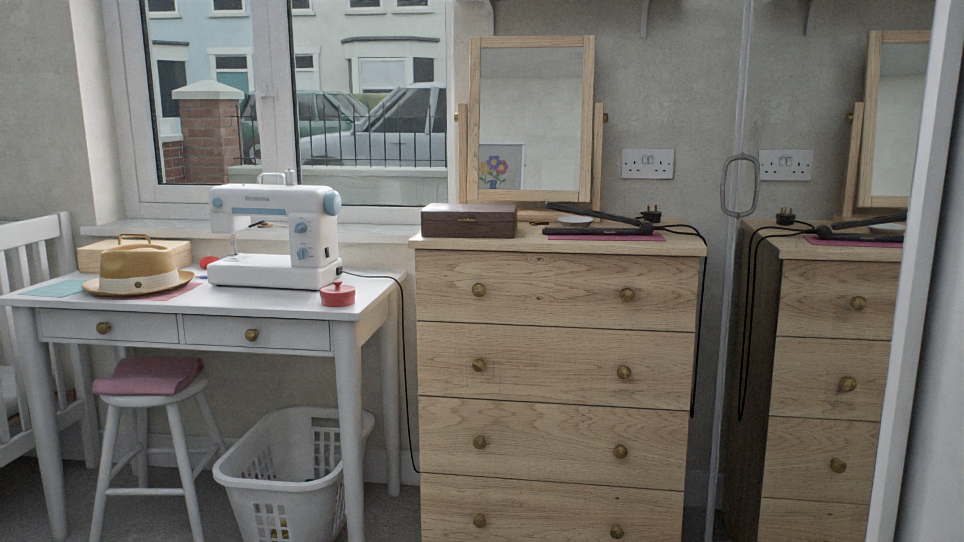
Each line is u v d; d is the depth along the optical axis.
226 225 2.018
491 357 1.804
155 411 2.522
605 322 1.741
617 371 1.736
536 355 1.785
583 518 1.865
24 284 2.207
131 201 2.520
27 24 2.273
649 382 1.758
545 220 2.002
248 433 2.197
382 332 2.224
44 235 2.274
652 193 2.107
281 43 2.319
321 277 1.979
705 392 2.217
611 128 2.083
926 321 0.804
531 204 2.166
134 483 2.440
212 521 2.218
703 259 2.128
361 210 2.405
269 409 2.453
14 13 2.271
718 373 1.863
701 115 2.039
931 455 0.782
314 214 1.949
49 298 1.920
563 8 2.029
